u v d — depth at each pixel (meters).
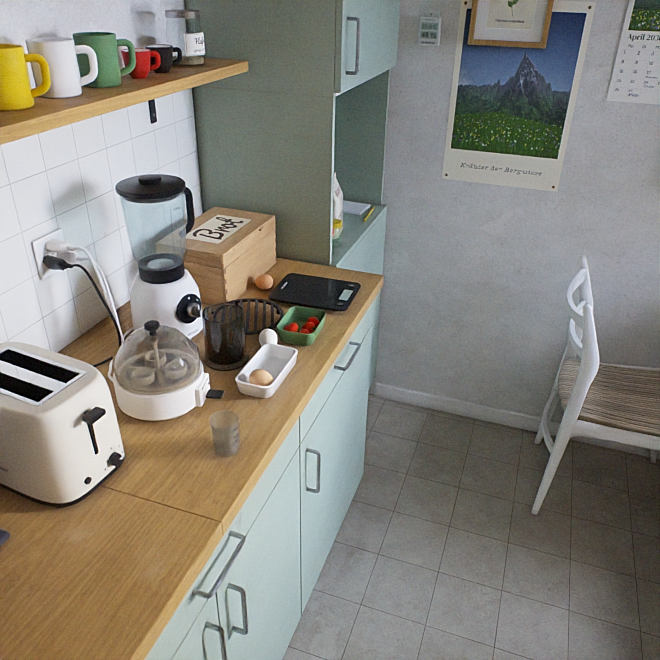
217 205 1.918
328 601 1.904
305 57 1.616
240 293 1.693
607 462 2.463
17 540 0.968
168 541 0.971
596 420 2.005
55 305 1.398
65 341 1.451
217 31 1.661
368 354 1.940
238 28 1.639
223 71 1.529
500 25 1.947
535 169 2.134
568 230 2.195
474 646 1.785
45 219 1.322
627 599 1.927
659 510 2.248
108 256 1.542
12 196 1.228
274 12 1.588
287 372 1.355
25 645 0.820
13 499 1.041
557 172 2.115
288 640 1.651
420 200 2.325
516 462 2.454
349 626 1.833
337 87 1.626
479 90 2.076
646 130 1.968
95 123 1.412
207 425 1.216
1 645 0.819
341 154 2.312
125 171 1.544
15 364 1.103
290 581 1.563
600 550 2.089
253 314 1.604
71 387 0.996
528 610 1.889
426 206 2.328
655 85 1.901
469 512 2.225
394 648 1.776
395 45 2.057
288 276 1.762
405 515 2.207
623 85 1.929
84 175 1.409
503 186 2.199
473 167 2.201
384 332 2.652
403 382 2.741
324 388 1.534
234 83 1.714
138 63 1.330
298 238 1.876
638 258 2.160
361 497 2.278
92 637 0.831
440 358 2.619
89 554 0.947
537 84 2.009
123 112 1.497
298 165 1.765
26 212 1.269
